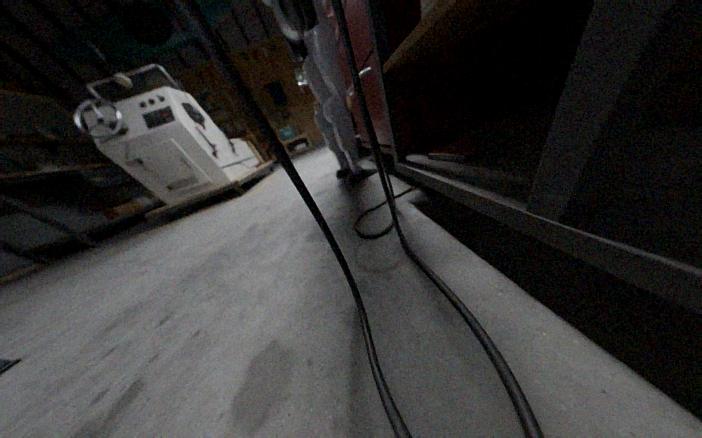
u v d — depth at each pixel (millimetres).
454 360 207
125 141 1579
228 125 4431
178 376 316
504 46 509
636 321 192
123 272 939
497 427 164
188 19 122
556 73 519
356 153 846
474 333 221
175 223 1753
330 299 337
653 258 125
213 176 1846
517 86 573
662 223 141
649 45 100
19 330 736
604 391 164
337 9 231
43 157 2453
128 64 3681
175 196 1871
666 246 128
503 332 214
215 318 405
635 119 123
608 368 173
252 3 3640
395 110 432
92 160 2642
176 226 1592
